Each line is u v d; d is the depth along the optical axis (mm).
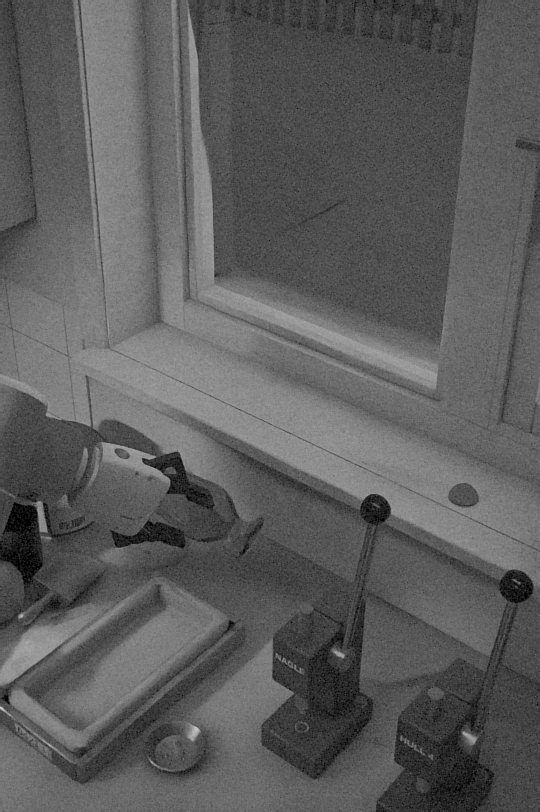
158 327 1907
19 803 1381
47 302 1899
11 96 1687
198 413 1693
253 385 1757
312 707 1455
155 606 1641
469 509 1504
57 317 1899
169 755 1437
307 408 1704
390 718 1490
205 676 1551
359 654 1423
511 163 1351
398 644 1601
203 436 1791
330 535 1694
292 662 1324
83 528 1800
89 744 1404
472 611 1565
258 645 1600
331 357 1718
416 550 1585
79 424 1847
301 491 1692
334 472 1571
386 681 1544
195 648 1532
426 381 1629
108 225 1739
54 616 1648
